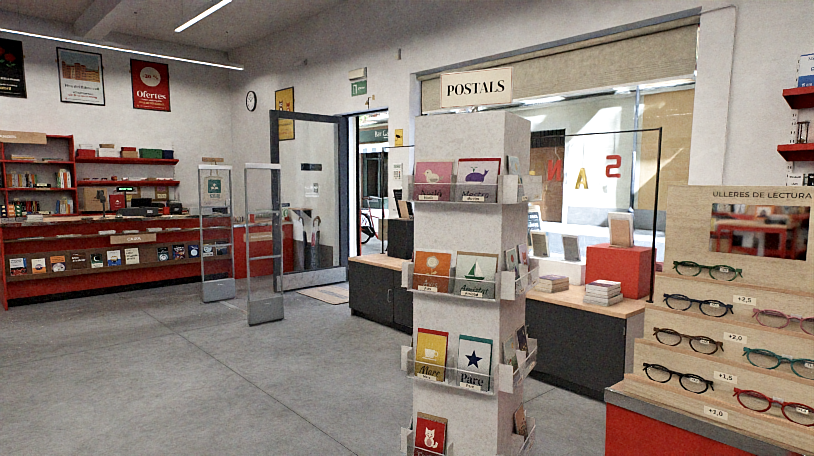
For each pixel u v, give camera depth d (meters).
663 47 3.667
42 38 7.104
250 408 3.102
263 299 4.857
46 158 7.004
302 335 4.513
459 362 1.671
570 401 3.221
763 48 3.138
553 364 3.409
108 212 7.366
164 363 3.850
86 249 5.896
